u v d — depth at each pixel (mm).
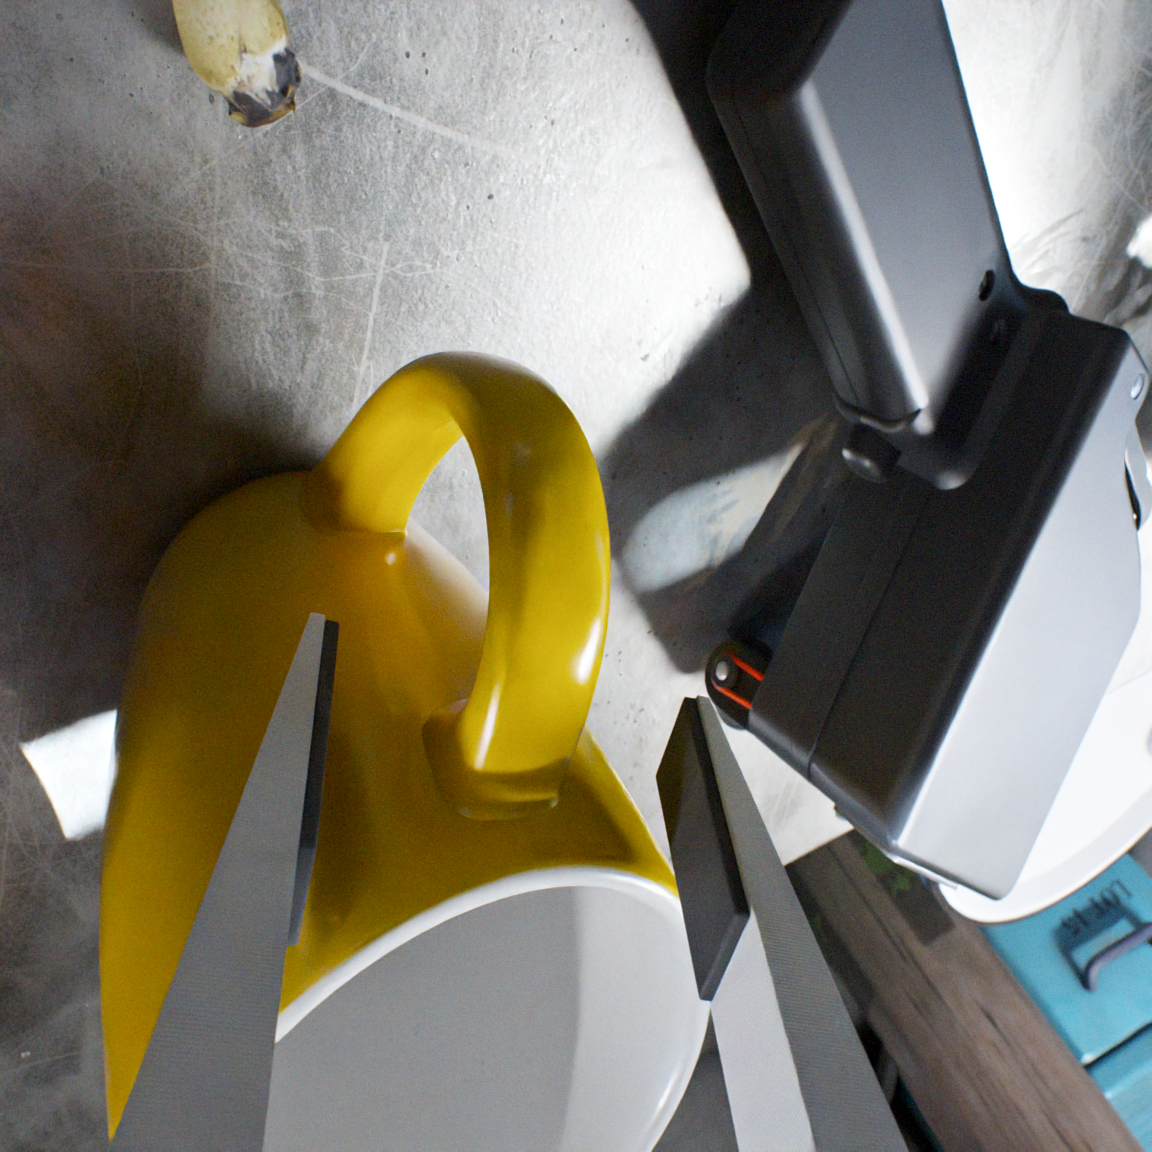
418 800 138
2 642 205
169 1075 93
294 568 175
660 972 175
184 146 179
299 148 188
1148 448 361
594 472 134
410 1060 206
